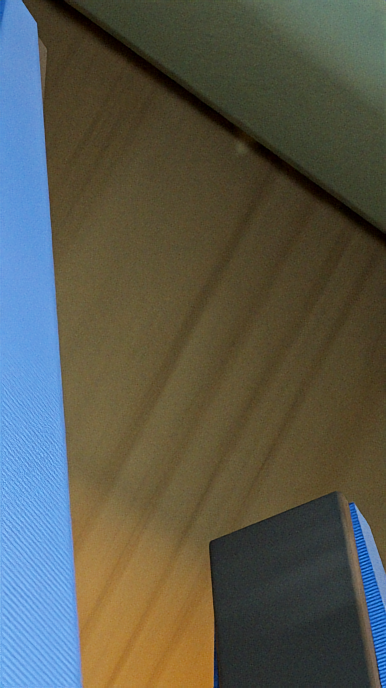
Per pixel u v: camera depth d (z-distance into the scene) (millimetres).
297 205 237
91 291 221
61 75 216
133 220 224
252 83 197
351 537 128
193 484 232
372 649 119
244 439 236
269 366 237
